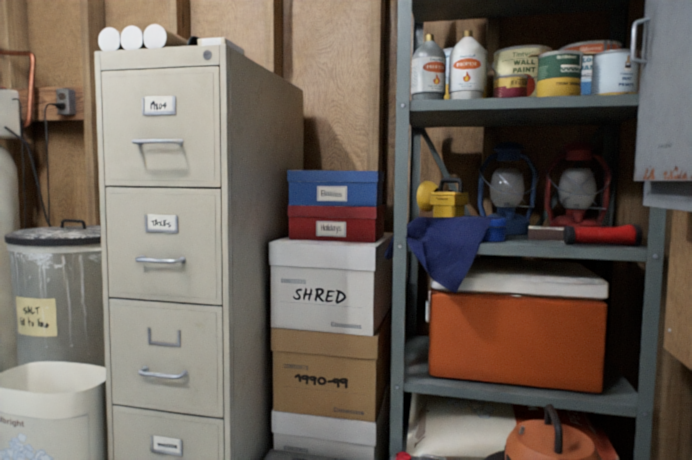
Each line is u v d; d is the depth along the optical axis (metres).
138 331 1.345
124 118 1.299
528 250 1.274
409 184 1.733
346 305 1.449
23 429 1.358
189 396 1.325
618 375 1.445
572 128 1.732
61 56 2.194
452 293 1.377
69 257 1.650
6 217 1.941
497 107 1.262
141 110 1.285
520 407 1.443
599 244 1.315
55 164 2.250
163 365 1.335
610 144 1.598
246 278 1.378
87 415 1.367
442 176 1.850
